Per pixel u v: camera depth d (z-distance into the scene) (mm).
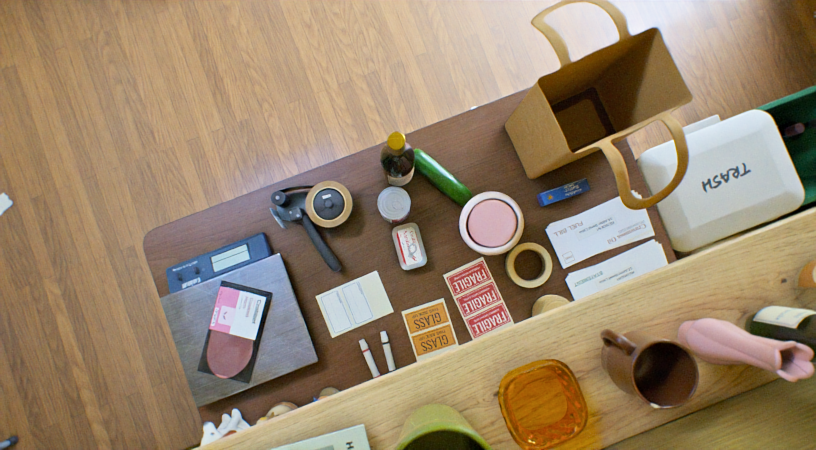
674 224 1233
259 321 1018
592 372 623
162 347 1808
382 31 1889
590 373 623
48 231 1836
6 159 1854
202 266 1060
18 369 1801
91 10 1893
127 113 1866
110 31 1887
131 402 1794
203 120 1865
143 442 1785
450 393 621
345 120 1865
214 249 1093
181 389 1798
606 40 1888
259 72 1877
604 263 1086
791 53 1885
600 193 1102
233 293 1022
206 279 1049
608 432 618
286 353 1034
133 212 1841
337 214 1046
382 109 1868
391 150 819
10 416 1790
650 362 613
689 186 1233
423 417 539
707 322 574
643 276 634
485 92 1873
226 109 1868
